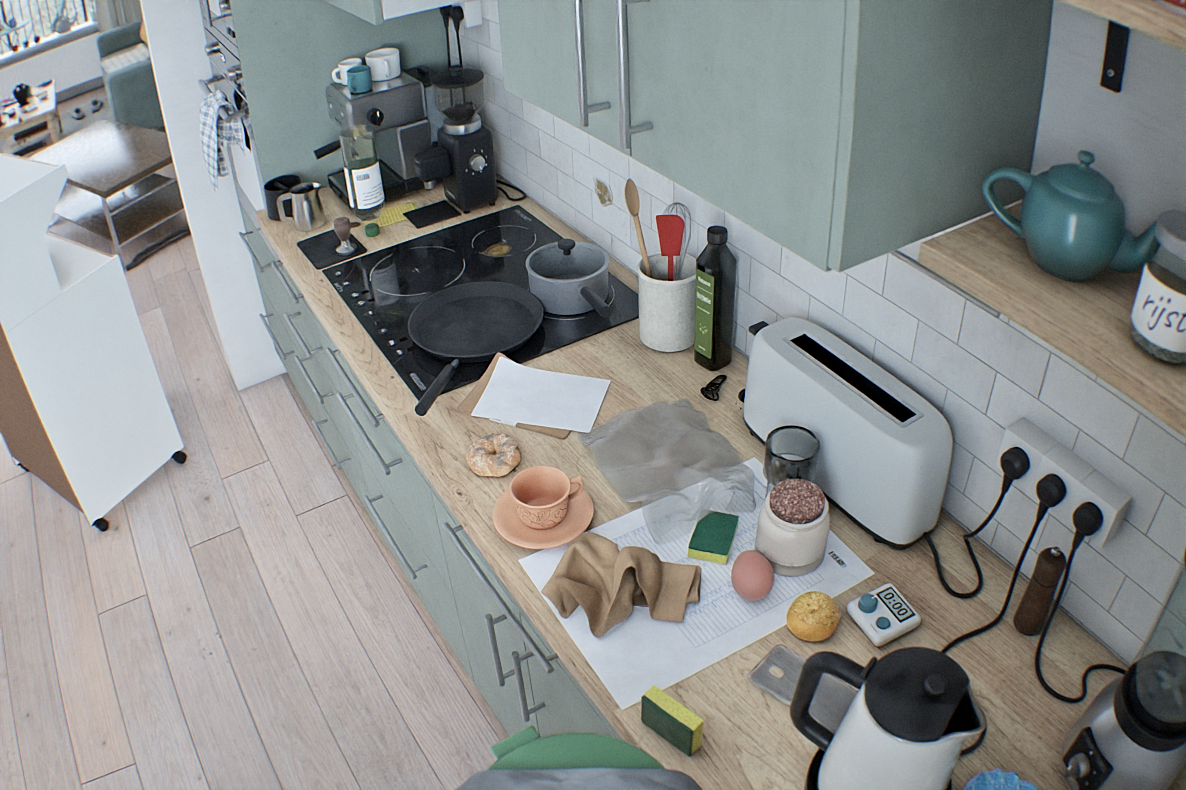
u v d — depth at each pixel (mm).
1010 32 843
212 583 2498
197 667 2253
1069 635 1125
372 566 2547
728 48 890
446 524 1530
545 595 1202
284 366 3158
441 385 1574
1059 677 1072
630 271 1943
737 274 1616
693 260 1675
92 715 2103
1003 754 993
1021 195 1004
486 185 2181
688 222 1691
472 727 2114
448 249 2050
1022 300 812
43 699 2130
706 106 961
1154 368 718
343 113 2116
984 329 1148
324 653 2300
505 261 1991
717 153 976
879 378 1308
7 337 2180
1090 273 816
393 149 2256
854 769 874
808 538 1218
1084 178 786
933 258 896
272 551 2600
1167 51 756
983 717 816
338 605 2433
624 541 1335
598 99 1148
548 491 1389
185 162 2708
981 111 880
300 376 2846
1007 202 993
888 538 1278
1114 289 825
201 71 2582
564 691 1419
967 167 913
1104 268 813
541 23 1200
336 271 2003
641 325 1705
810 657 926
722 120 946
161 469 2908
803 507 1222
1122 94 833
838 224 851
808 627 1157
